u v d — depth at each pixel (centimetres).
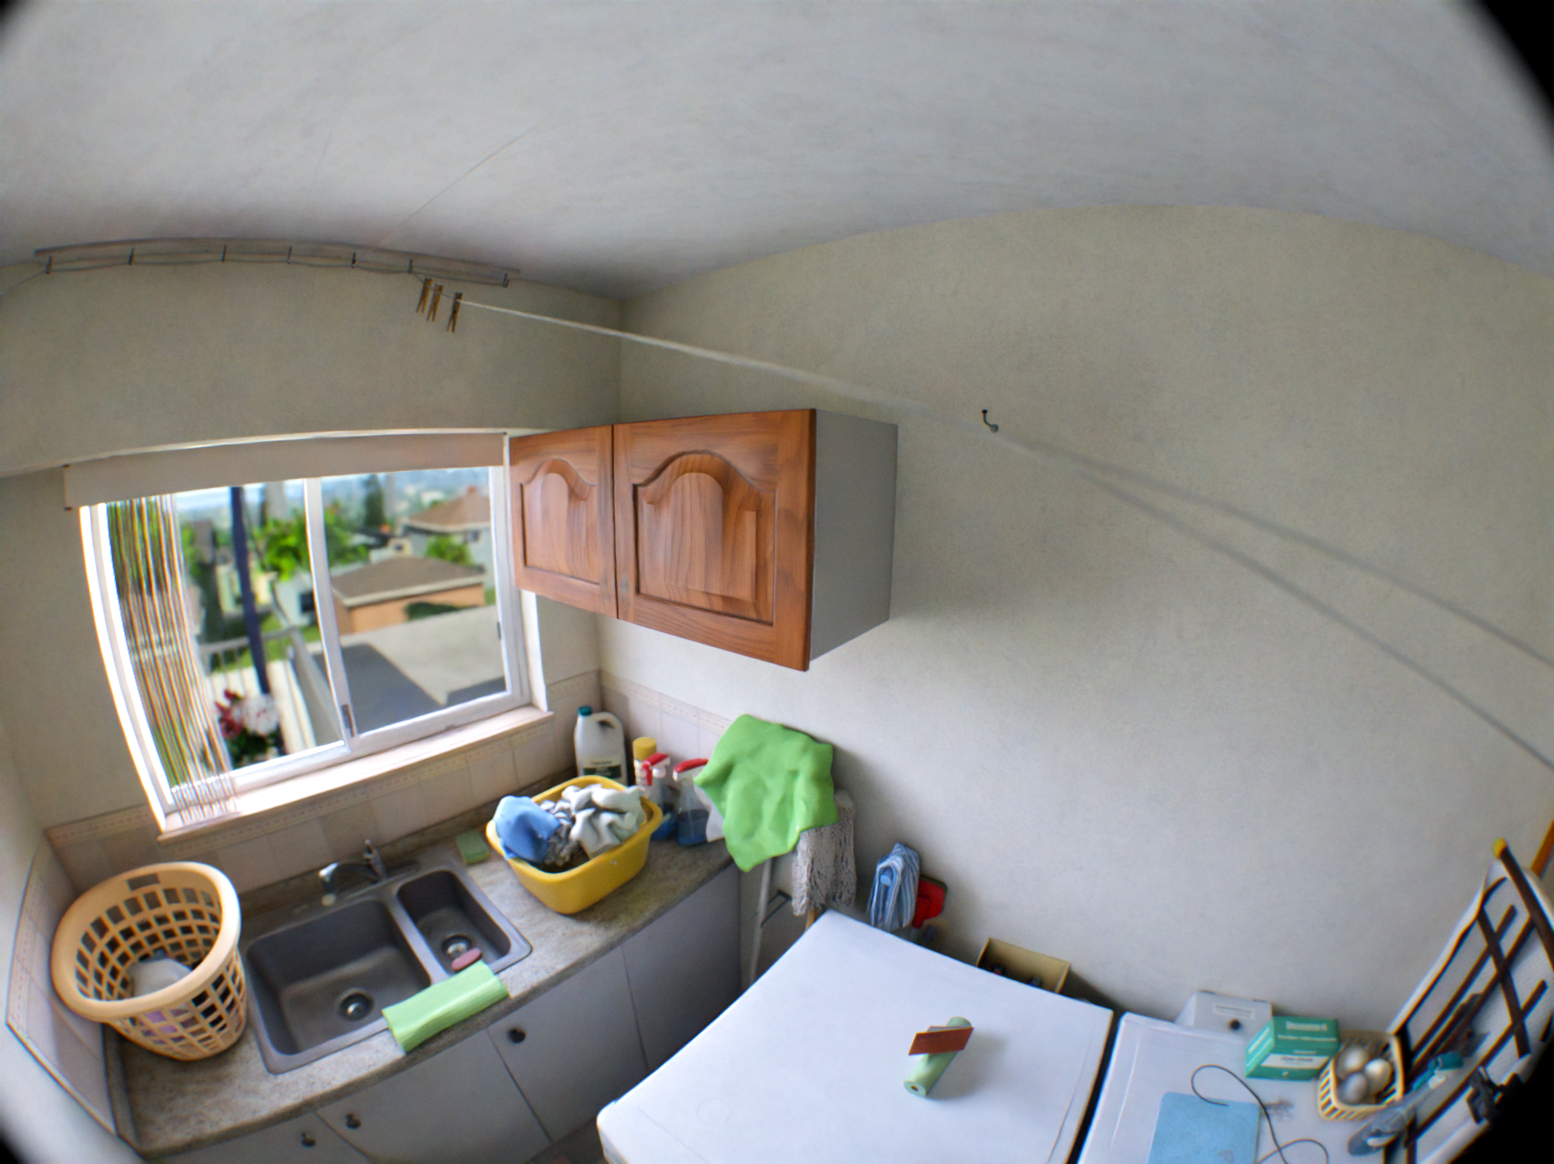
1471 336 27.7
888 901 102.3
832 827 110.0
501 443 132.0
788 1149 53.8
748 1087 66.0
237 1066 45.2
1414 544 43.1
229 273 65.7
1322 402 51.7
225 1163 27.6
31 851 35.2
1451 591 38.1
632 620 108.8
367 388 95.2
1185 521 70.4
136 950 55.6
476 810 140.4
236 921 59.7
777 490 82.0
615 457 104.9
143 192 35.2
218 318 66.5
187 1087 33.7
